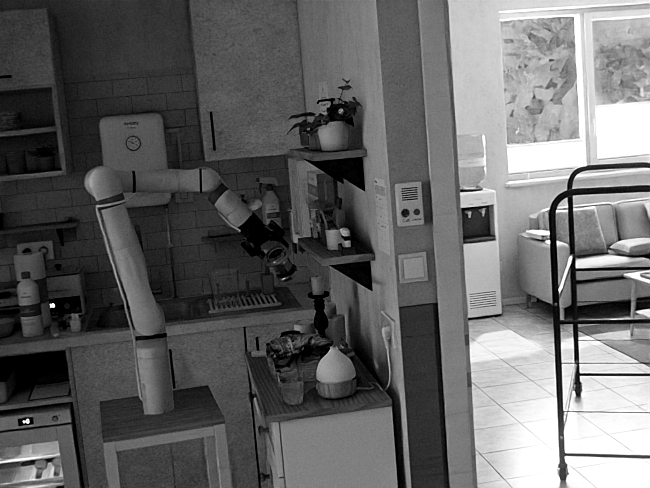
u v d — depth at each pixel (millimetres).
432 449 2642
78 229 4095
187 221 4169
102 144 3878
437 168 2532
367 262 2891
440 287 2579
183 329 3632
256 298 4038
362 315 3122
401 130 2514
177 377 3675
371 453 2674
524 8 7272
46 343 3552
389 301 2684
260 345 3713
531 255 7047
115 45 4025
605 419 4755
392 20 2471
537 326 6781
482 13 7222
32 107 3989
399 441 2748
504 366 5854
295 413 2608
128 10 4014
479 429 4779
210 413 2749
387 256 2648
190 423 2672
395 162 2523
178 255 4183
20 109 3981
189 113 4108
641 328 6444
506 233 7494
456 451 2653
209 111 3812
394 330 2632
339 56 3040
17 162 4008
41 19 3656
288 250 2922
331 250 2935
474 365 5934
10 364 3860
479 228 7191
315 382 2877
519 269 7330
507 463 4301
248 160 4178
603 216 7191
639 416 4751
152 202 3935
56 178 4050
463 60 7247
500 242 7496
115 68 4038
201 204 4169
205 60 3782
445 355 2608
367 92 2680
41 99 3990
